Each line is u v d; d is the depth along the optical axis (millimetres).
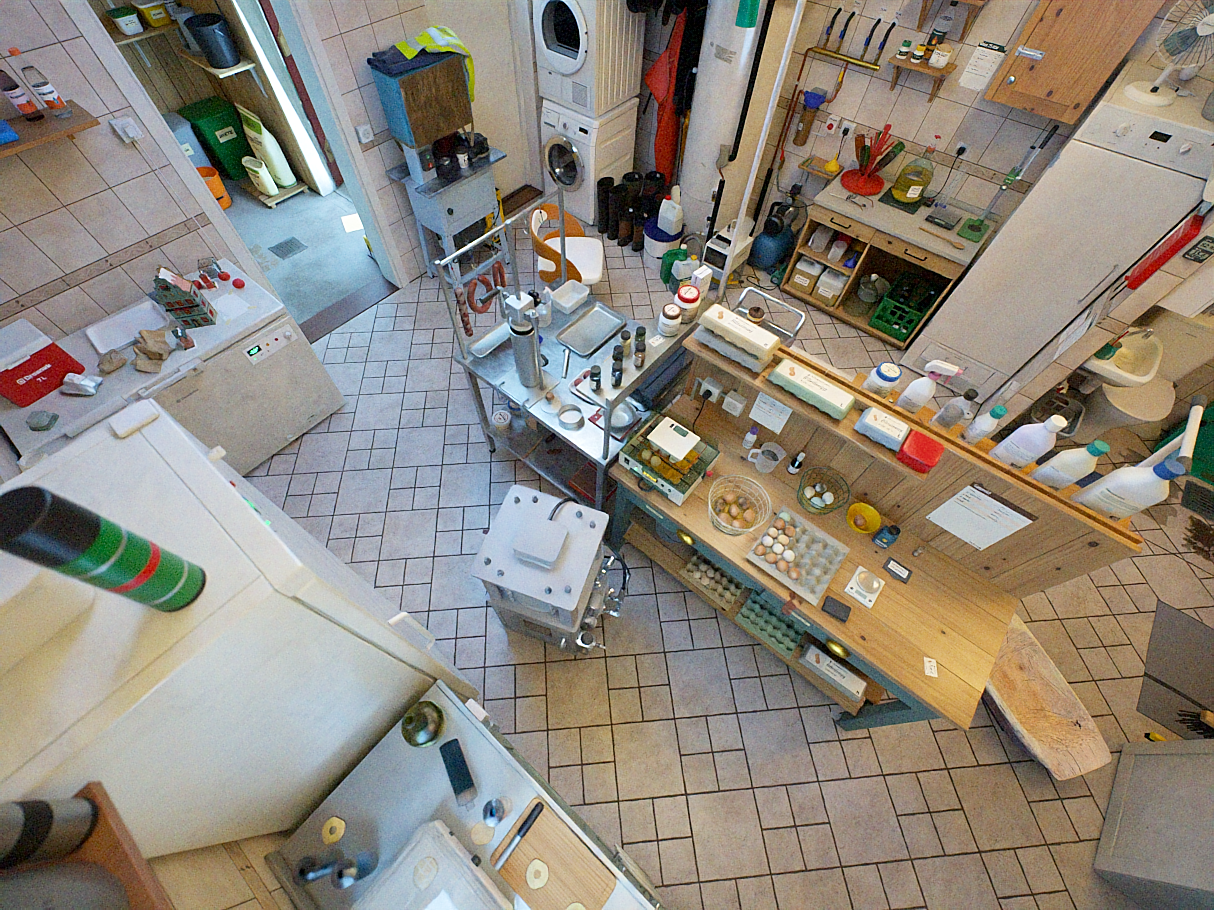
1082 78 2429
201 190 2678
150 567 758
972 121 2991
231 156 4679
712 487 2117
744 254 3865
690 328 2010
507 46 3759
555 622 2174
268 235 4392
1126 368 2690
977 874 2122
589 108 3767
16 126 2027
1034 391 2820
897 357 3703
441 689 1651
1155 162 2228
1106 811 2244
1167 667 2566
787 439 2129
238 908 1166
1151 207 2325
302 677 1094
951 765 2331
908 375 3611
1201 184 2183
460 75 3044
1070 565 1641
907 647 1780
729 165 3603
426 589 2743
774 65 3118
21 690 777
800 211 4009
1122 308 2336
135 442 1023
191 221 2731
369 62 2850
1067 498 1560
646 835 2179
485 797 1499
